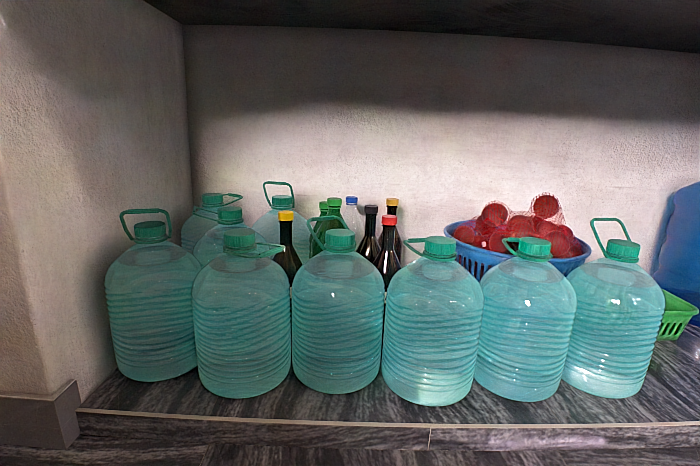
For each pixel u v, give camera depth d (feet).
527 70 3.268
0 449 1.852
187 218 3.459
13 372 1.798
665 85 3.292
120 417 1.963
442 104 3.348
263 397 2.155
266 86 3.306
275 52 3.231
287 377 2.342
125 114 2.412
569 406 2.148
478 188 3.550
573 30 2.856
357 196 3.570
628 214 3.617
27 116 1.642
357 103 3.346
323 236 3.674
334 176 3.519
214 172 3.508
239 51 3.228
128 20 2.374
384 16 2.791
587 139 3.426
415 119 3.383
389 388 2.276
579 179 3.526
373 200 3.580
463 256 2.839
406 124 3.395
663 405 2.152
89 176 2.092
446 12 2.624
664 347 2.786
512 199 3.578
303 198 3.575
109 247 2.306
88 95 2.046
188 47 3.217
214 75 3.280
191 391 2.172
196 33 3.187
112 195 2.317
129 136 2.471
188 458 1.903
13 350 1.764
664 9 2.227
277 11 2.754
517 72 3.273
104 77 2.174
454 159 3.478
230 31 3.184
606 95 3.320
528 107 3.352
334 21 2.976
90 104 2.067
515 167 3.497
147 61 2.638
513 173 3.512
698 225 3.647
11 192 1.578
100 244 2.216
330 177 3.522
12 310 1.706
